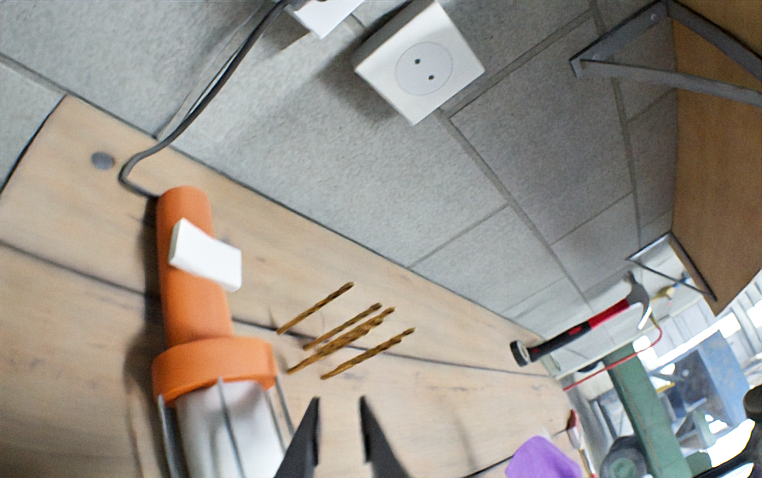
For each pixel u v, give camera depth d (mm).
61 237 164
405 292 494
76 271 166
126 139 241
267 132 323
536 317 985
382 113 340
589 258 755
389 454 102
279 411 233
